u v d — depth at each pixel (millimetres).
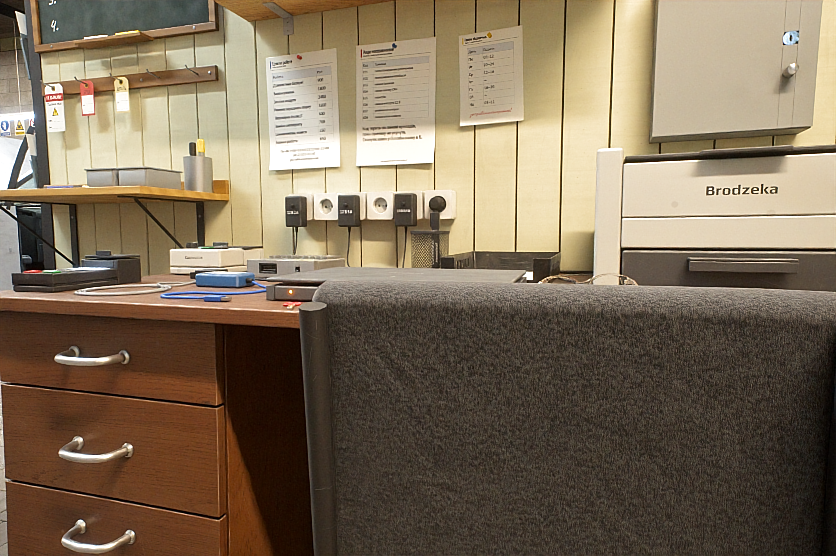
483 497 417
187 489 760
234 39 1435
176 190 1296
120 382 786
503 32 1204
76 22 1593
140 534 795
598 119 1153
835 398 332
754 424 354
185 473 759
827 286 680
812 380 340
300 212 1324
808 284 686
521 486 407
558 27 1166
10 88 8137
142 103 1552
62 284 865
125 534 797
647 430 373
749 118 1000
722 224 713
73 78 1627
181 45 1493
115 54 1569
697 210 721
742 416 355
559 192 1191
